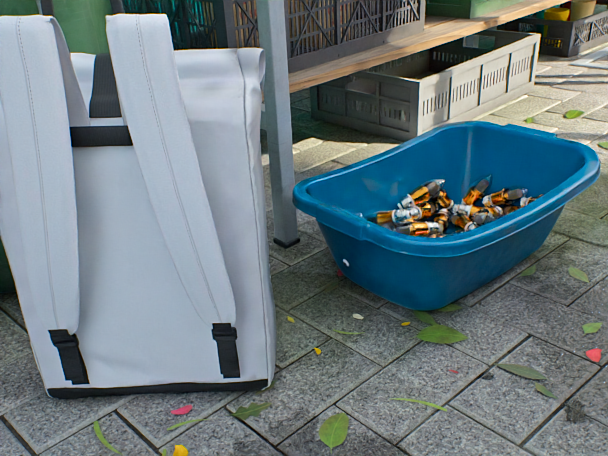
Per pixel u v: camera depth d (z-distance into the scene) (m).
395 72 2.337
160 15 0.736
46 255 0.847
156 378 0.988
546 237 1.290
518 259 1.239
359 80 2.215
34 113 0.770
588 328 1.098
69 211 0.820
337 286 1.241
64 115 0.772
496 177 1.412
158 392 0.996
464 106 1.986
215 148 0.825
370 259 1.121
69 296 0.880
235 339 0.930
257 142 0.853
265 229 0.938
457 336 1.092
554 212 1.233
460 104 1.968
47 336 0.954
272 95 1.244
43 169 0.795
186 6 1.351
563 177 1.305
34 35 0.737
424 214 1.373
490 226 1.057
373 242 1.037
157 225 0.868
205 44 1.355
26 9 1.024
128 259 0.891
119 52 0.741
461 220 1.376
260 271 0.903
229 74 0.838
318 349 1.079
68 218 0.823
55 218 0.822
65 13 1.064
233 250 0.884
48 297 0.881
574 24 2.491
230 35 1.292
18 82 0.757
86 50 1.104
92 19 1.119
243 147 0.824
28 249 0.845
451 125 1.443
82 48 1.096
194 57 0.836
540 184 1.344
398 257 1.061
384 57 1.532
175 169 0.791
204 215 0.817
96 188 0.846
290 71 1.424
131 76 0.750
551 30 2.558
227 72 0.837
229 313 0.895
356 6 1.513
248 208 0.858
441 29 1.706
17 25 0.737
